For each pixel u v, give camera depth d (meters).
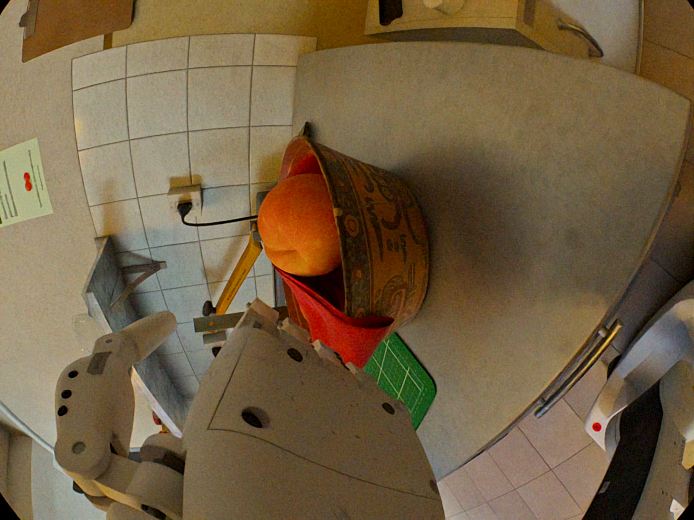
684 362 0.244
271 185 0.752
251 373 0.065
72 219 0.536
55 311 0.614
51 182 0.458
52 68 0.320
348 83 0.376
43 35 0.249
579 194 0.135
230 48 0.516
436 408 0.290
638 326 0.621
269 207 0.209
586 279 0.137
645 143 0.088
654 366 0.391
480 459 1.349
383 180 0.268
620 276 0.115
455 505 1.541
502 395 0.204
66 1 0.235
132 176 0.573
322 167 0.216
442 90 0.223
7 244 0.435
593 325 0.133
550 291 0.162
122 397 0.058
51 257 0.542
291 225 0.202
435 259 0.271
